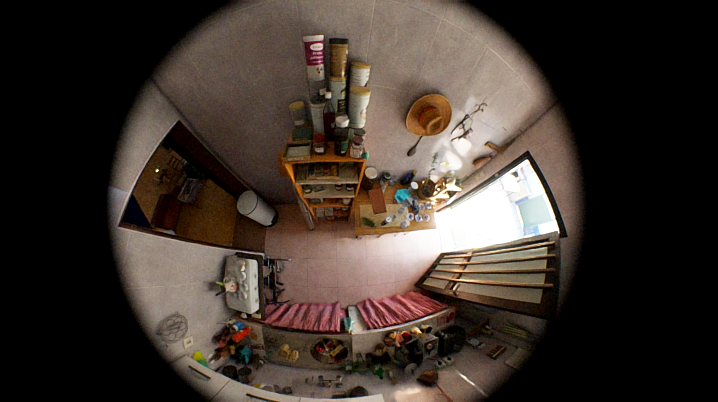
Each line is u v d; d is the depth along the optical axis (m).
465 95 0.494
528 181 2.092
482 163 1.027
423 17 0.178
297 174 0.977
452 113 0.659
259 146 0.968
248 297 0.892
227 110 0.560
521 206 2.440
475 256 1.156
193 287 0.541
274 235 2.041
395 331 0.890
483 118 0.601
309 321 1.110
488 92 0.402
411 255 2.038
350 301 1.746
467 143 0.901
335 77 0.469
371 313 1.311
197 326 0.429
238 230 2.007
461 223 2.280
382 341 0.887
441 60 0.348
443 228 2.231
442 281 1.380
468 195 1.519
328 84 0.569
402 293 1.803
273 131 0.852
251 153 1.026
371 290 1.821
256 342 0.773
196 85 0.309
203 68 0.252
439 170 1.389
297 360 0.753
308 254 1.978
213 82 0.350
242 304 0.853
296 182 0.952
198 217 1.994
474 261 1.134
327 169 0.878
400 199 1.519
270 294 1.295
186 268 0.527
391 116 0.790
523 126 0.479
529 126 0.444
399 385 0.470
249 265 1.013
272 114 0.707
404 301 1.483
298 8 0.168
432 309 1.078
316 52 0.328
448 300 1.613
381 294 1.799
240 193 1.637
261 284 1.090
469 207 2.449
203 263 0.713
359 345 0.870
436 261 1.931
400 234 2.162
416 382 0.456
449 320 0.924
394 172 1.481
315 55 0.341
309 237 2.073
